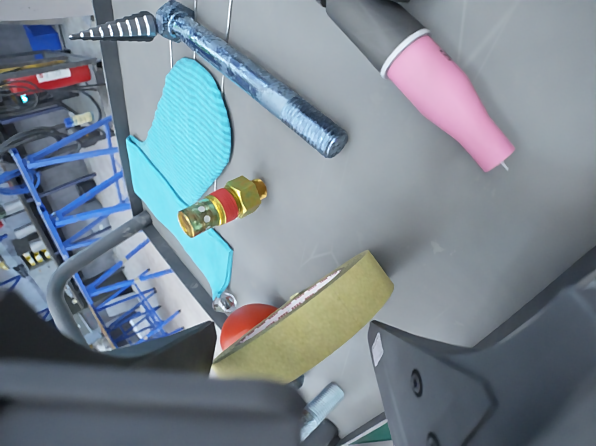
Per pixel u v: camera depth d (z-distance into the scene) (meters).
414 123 0.133
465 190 0.128
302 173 0.195
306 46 0.154
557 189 0.103
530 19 0.089
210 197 0.203
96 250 0.430
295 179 0.202
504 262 0.127
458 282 0.148
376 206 0.166
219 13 0.187
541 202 0.108
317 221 0.203
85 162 4.538
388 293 0.143
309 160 0.186
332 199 0.186
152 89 0.296
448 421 0.073
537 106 0.098
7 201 4.036
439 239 0.147
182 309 3.624
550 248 0.112
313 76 0.159
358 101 0.147
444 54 0.099
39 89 1.680
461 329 0.157
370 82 0.139
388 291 0.144
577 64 0.086
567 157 0.097
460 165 0.126
